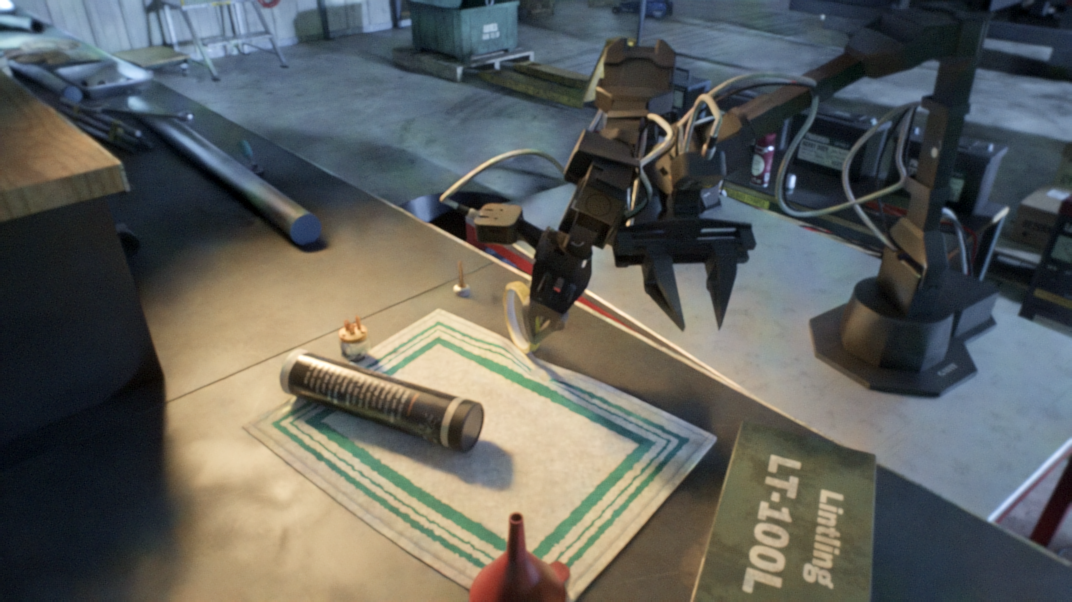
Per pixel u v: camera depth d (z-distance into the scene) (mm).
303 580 645
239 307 1034
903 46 752
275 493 733
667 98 950
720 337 1040
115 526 697
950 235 2443
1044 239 3062
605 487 736
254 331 982
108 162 771
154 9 6092
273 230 1246
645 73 979
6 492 734
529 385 869
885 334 942
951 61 802
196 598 629
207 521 702
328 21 7178
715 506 718
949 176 863
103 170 760
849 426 878
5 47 2387
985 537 685
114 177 770
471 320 1005
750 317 1085
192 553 670
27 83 2049
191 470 760
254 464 767
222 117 1783
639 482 742
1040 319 2397
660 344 1045
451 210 3113
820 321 1060
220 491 735
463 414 750
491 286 1084
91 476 753
